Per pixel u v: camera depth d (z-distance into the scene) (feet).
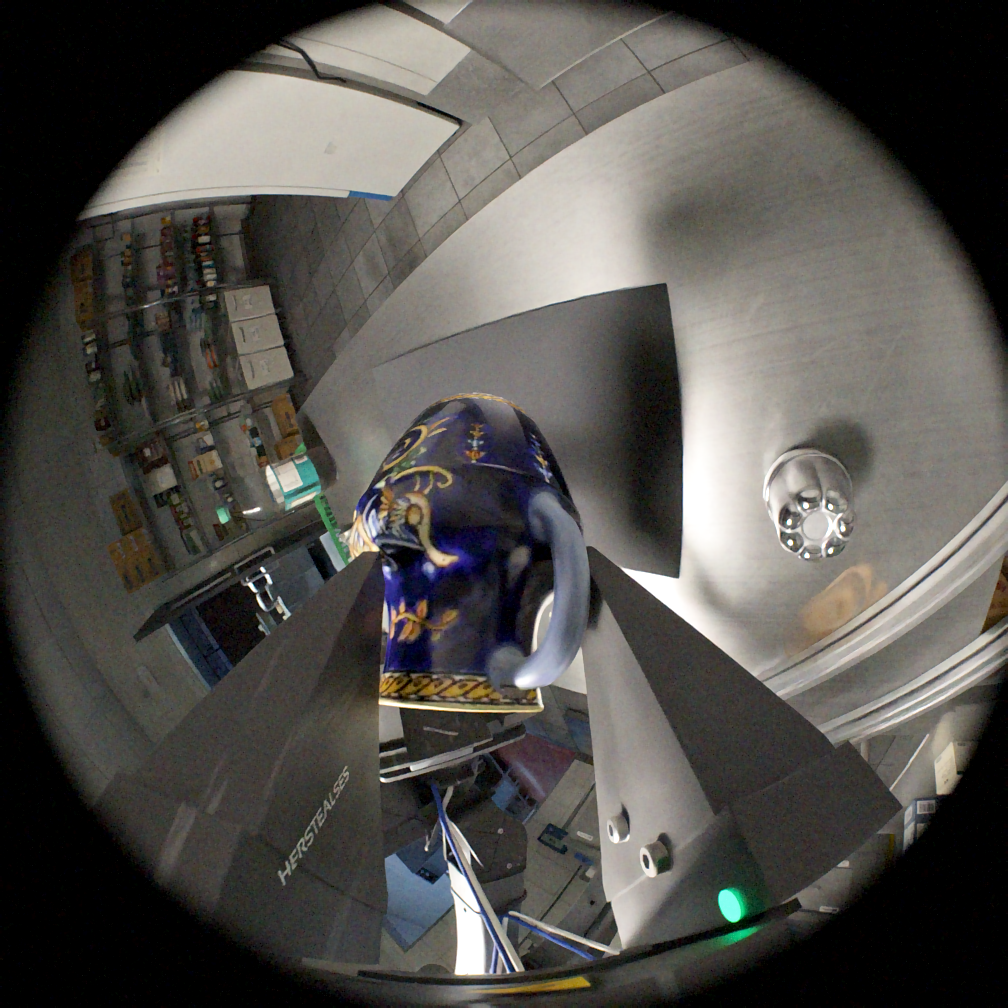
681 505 0.987
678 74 1.471
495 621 0.294
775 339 0.643
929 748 0.678
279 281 7.750
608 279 0.836
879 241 0.357
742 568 0.942
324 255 5.937
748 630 0.998
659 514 1.047
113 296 4.845
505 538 0.292
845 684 0.789
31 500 3.471
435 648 0.272
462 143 3.139
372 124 2.375
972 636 0.423
